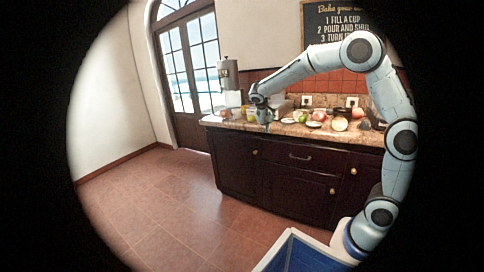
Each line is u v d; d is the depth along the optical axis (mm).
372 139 713
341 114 938
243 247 1120
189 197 1683
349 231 504
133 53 2442
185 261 1032
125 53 2326
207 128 1375
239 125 1114
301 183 1062
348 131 819
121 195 1751
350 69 365
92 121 2067
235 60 1294
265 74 1440
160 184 1931
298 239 531
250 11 1285
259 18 1274
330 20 1010
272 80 581
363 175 820
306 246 517
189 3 1641
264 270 456
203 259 1046
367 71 336
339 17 970
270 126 1004
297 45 1214
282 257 566
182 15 1755
